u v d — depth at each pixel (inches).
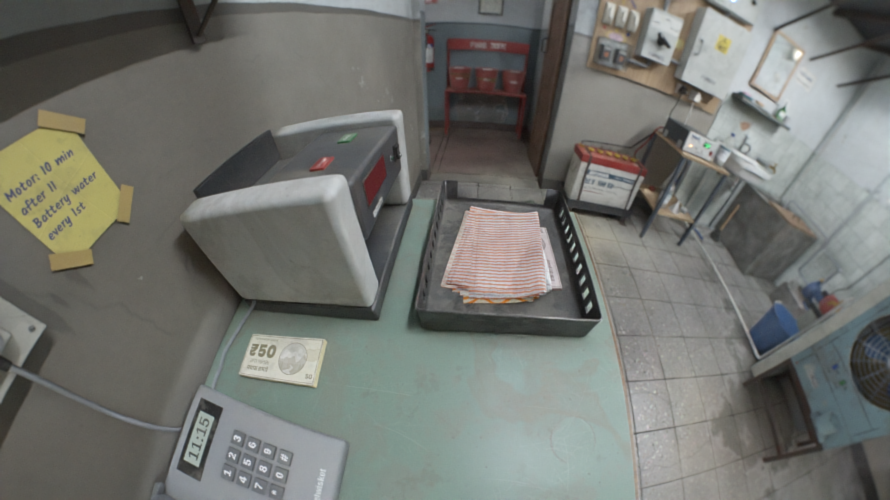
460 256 16.21
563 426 11.12
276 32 10.85
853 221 29.23
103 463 4.26
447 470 9.98
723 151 41.01
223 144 10.70
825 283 40.89
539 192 75.61
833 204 34.96
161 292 8.39
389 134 12.08
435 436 10.81
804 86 25.50
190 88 6.99
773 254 52.76
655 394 41.12
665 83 41.81
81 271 4.13
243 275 10.95
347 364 12.48
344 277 10.94
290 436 8.96
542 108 67.46
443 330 13.81
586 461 10.14
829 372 20.57
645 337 48.09
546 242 17.33
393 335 13.53
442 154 88.90
